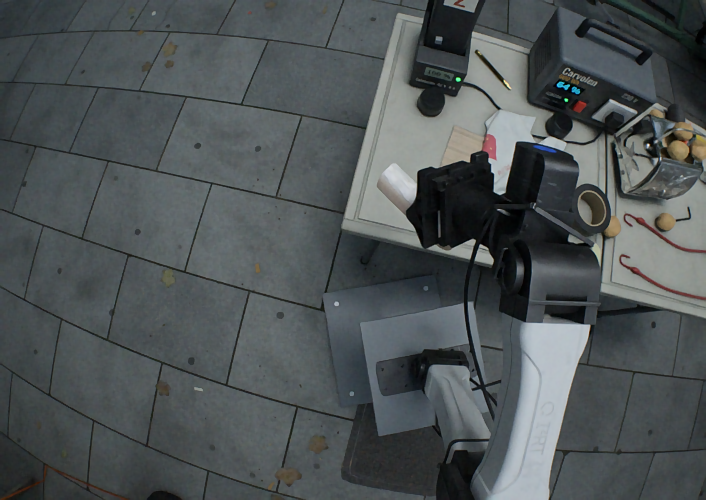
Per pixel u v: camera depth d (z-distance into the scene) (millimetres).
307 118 1602
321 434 1349
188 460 1315
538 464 254
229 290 1456
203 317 1434
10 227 1502
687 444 1294
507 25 1733
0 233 1495
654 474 1272
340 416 1365
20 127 1618
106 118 1614
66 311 1426
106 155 1573
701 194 785
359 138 1584
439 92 775
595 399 1365
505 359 300
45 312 1422
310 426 1355
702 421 1314
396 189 502
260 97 1625
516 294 277
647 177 663
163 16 1742
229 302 1447
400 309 1434
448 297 1456
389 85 829
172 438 1332
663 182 656
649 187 682
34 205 1525
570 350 257
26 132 1611
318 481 1309
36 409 1326
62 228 1502
